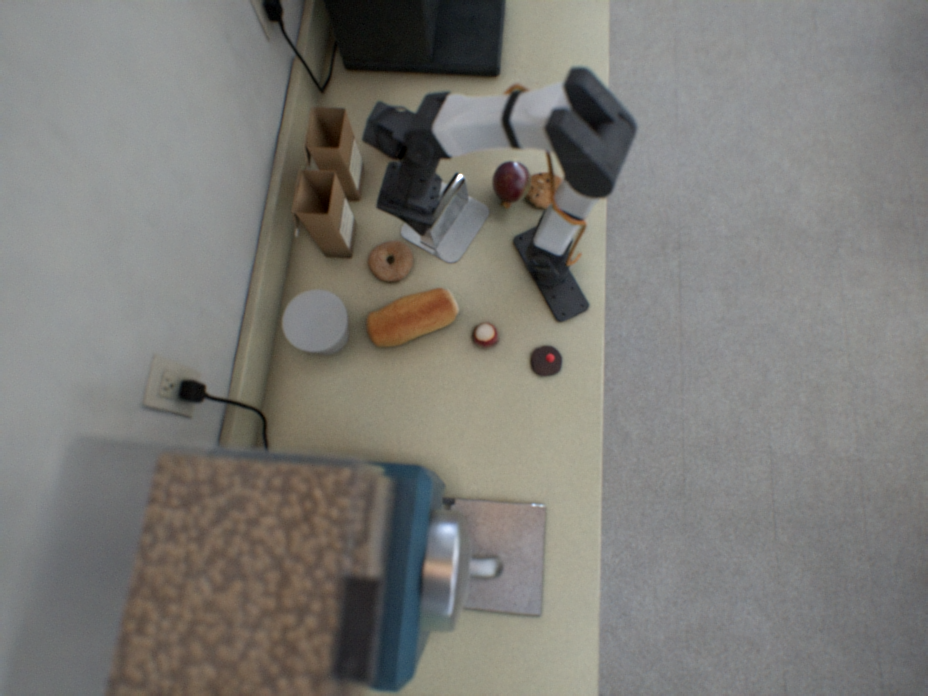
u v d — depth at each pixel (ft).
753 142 6.881
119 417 2.032
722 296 6.369
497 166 3.268
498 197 3.303
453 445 3.076
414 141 2.353
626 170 6.828
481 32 3.683
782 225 6.579
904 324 6.223
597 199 2.245
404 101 3.675
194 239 2.449
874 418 5.962
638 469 5.891
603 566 5.650
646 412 6.046
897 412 5.972
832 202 6.639
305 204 2.996
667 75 7.173
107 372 1.950
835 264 6.432
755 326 6.265
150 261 2.148
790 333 6.233
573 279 3.277
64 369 1.751
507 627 2.829
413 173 2.673
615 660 5.424
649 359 6.200
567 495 2.990
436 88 3.694
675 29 7.358
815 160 6.792
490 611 2.850
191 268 2.441
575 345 3.206
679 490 5.824
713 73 7.161
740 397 6.061
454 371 3.186
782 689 5.319
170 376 2.303
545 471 3.026
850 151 6.811
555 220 2.581
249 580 1.581
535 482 3.012
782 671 5.359
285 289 3.348
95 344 1.881
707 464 5.885
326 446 3.094
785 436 5.938
